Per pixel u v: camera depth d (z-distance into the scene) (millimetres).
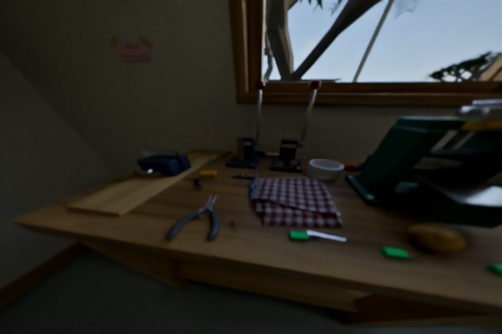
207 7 366
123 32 428
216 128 593
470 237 219
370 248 197
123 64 486
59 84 573
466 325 265
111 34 436
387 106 446
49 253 711
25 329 540
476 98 388
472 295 148
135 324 559
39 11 426
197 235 212
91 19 419
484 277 165
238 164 464
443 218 218
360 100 434
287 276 187
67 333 533
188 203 284
